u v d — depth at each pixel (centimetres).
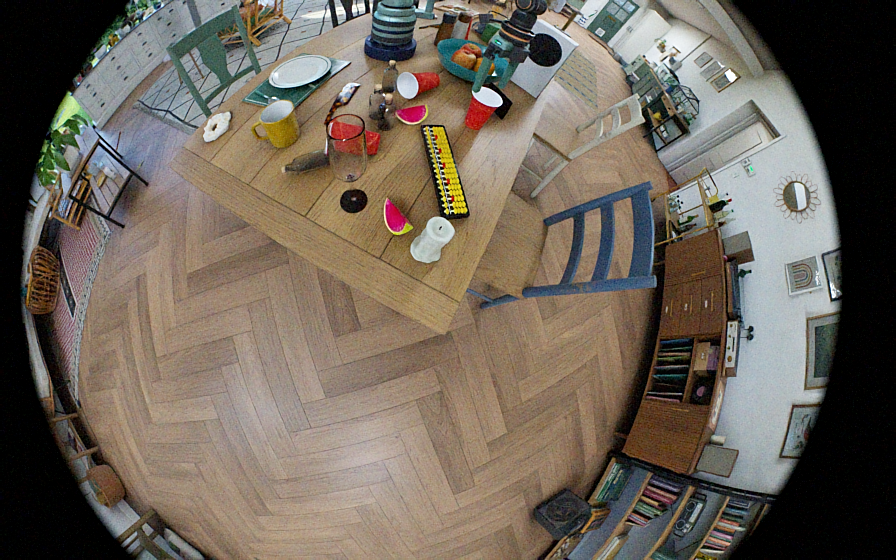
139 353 74.3
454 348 122.2
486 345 126.2
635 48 304.4
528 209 93.0
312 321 109.2
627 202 184.5
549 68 55.6
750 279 83.7
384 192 49.1
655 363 134.5
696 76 142.1
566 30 306.1
